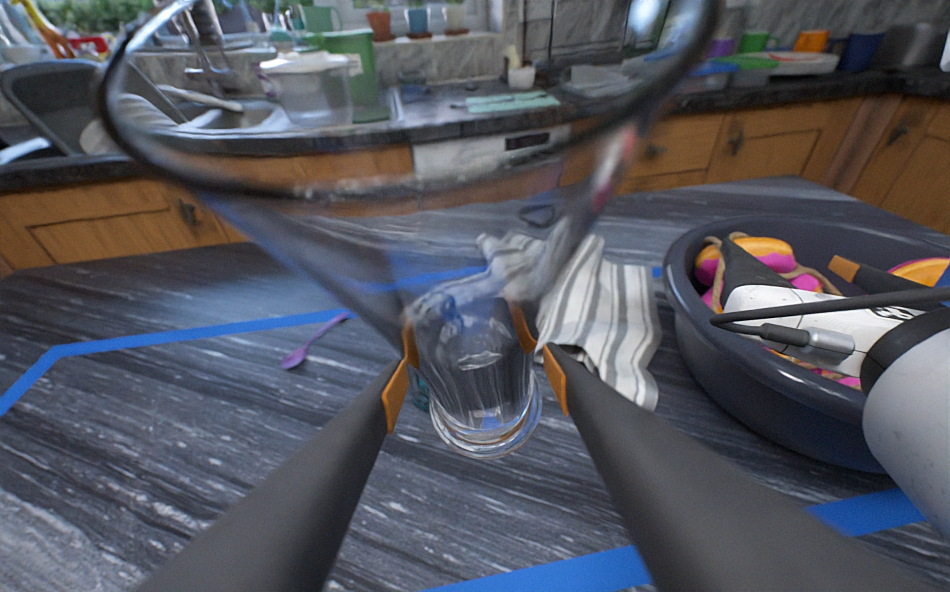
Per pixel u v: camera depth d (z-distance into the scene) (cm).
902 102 106.8
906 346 13.1
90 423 49.1
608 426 7.2
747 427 43.4
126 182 86.4
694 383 48.8
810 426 33.8
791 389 30.7
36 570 35.8
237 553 5.0
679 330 46.0
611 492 6.8
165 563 5.0
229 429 47.2
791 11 147.7
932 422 10.3
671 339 55.2
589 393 8.6
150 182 87.3
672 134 105.1
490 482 40.0
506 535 35.9
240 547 5.1
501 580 33.1
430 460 42.4
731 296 17.4
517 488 39.4
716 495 5.0
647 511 5.3
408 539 36.1
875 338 14.3
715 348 35.5
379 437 9.5
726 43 118.4
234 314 66.0
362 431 8.5
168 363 57.2
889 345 13.6
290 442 45.2
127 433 47.6
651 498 5.4
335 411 48.4
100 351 60.3
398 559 34.9
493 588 32.7
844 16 152.6
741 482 5.2
